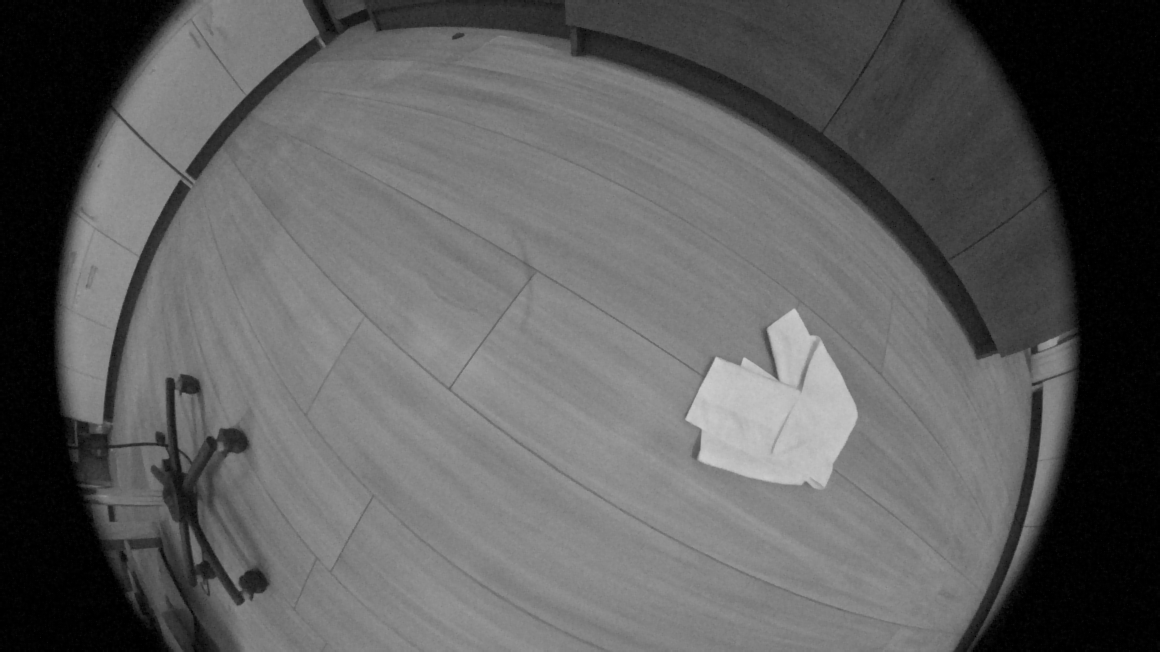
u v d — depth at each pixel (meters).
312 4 0.664
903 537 0.261
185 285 0.439
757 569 0.287
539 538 0.313
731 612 0.272
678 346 0.364
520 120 0.471
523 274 0.392
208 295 0.420
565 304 0.381
